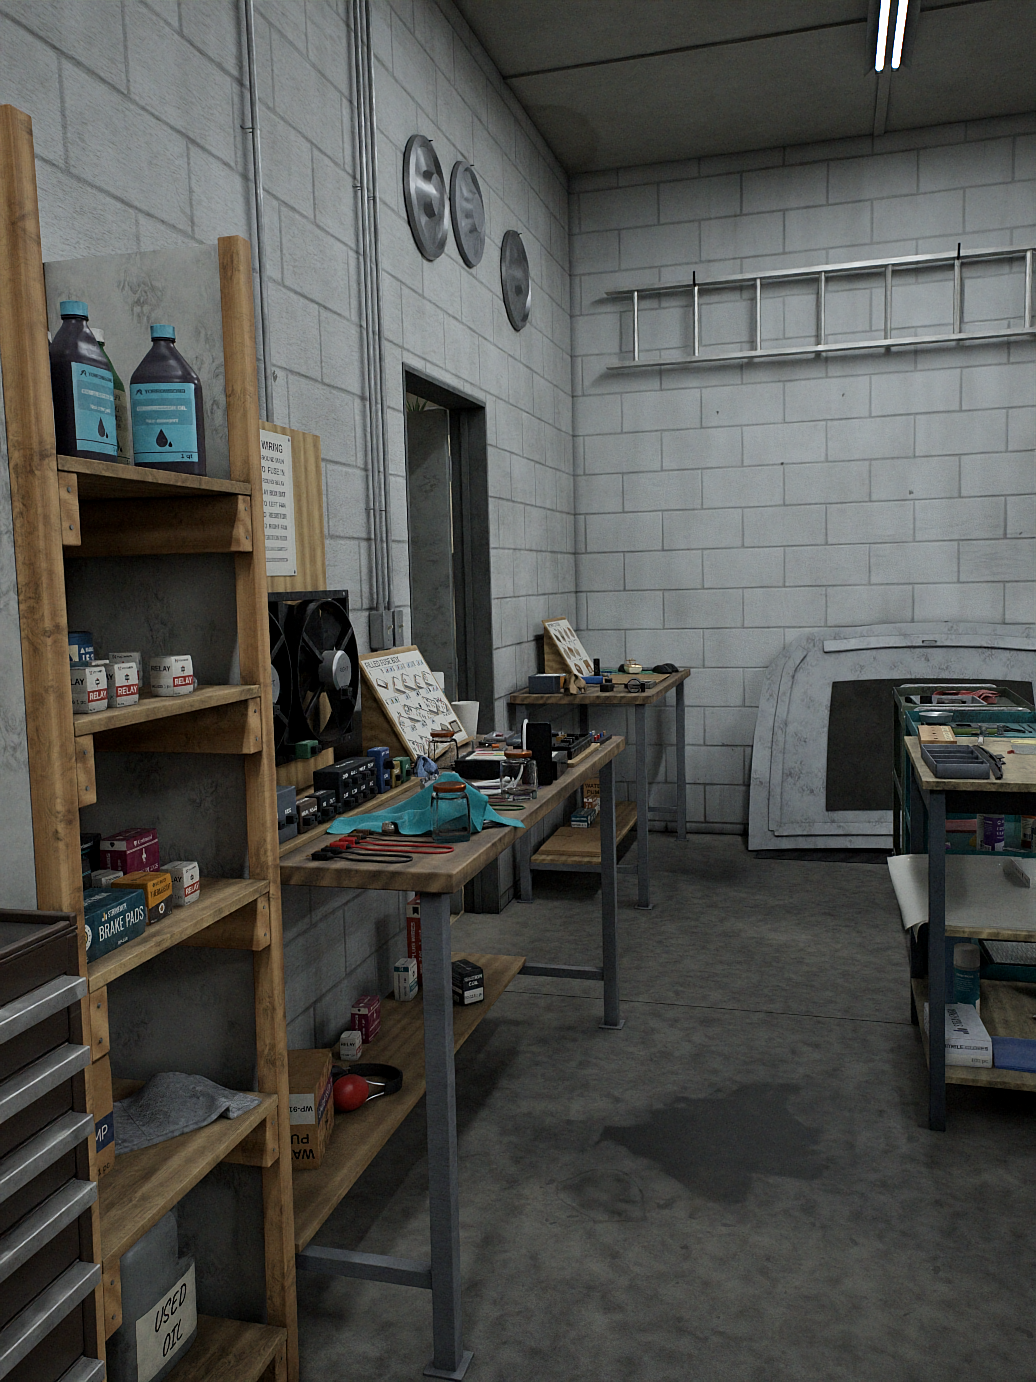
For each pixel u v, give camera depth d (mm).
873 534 5565
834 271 5434
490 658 4513
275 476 2474
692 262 5682
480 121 4385
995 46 4554
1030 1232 2346
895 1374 1947
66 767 1363
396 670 3121
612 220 5767
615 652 5968
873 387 5504
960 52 4592
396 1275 1986
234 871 1900
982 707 3991
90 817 1967
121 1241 1478
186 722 1821
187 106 2402
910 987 3427
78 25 2064
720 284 5606
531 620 5104
